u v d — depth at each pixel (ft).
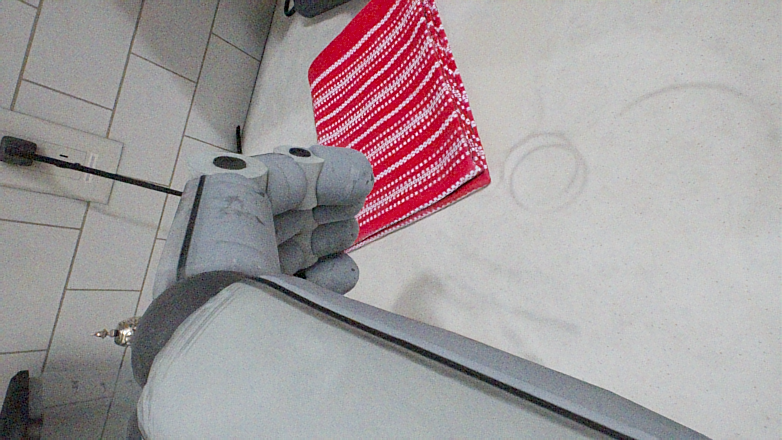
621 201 0.580
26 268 1.213
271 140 1.474
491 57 0.806
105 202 1.332
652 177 0.558
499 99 0.772
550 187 0.662
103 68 1.268
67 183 1.239
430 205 0.809
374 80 1.021
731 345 0.466
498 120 0.764
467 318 0.726
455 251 0.775
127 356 1.496
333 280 0.336
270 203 0.168
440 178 0.774
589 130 0.634
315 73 1.191
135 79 1.343
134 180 1.136
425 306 0.802
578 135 0.646
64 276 1.293
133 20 1.307
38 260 1.232
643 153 0.572
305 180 0.207
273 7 1.692
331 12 1.334
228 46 1.571
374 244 0.949
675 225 0.528
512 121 0.741
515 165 0.718
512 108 0.746
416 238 0.856
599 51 0.648
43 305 1.264
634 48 0.610
